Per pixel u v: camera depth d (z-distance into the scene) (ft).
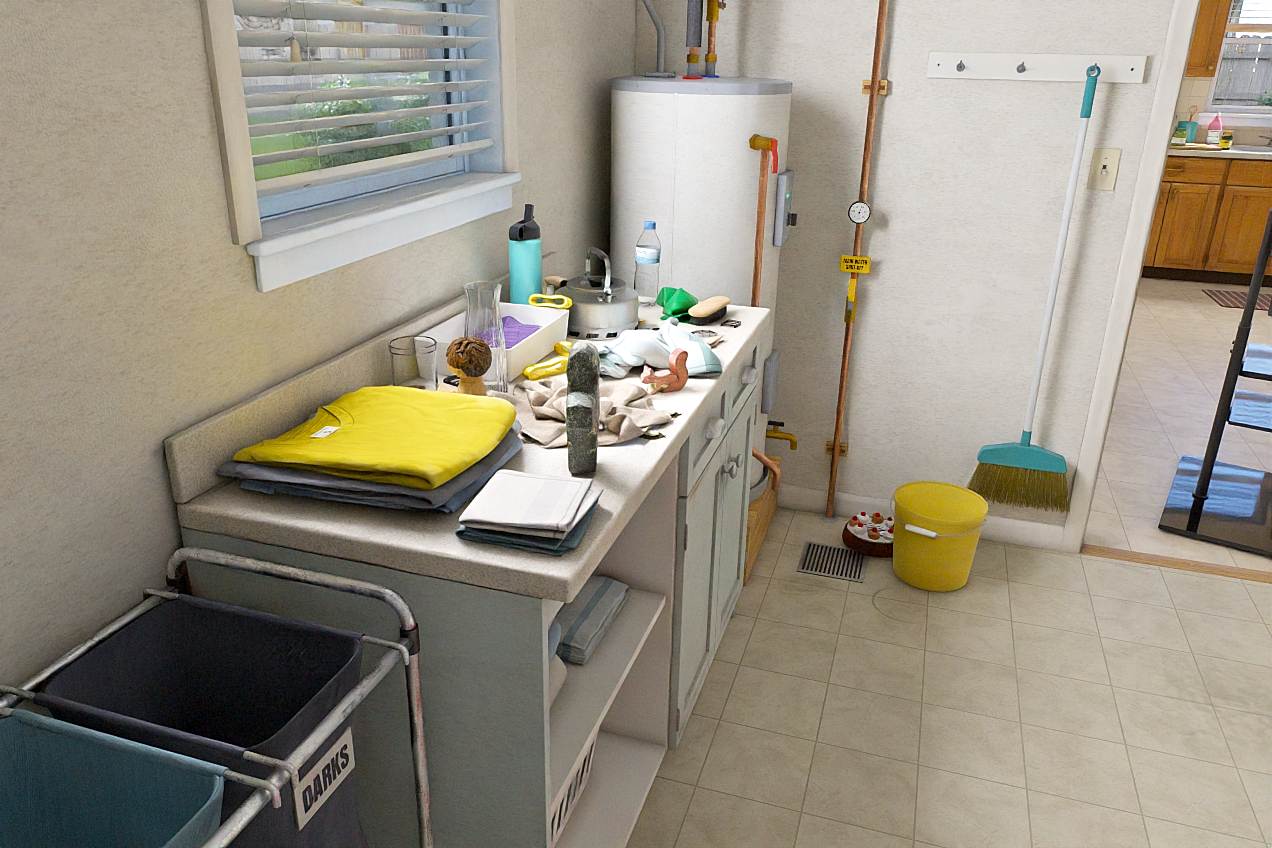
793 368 10.280
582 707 5.065
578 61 8.237
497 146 7.044
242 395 4.668
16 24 3.308
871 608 8.917
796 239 9.793
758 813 6.502
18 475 3.543
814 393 10.303
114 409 3.930
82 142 3.621
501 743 4.159
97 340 3.805
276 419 4.789
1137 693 7.799
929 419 10.004
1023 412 9.675
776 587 9.236
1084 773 6.920
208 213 4.294
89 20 3.582
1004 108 8.781
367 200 5.770
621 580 6.190
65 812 3.416
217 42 4.151
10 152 3.348
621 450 4.913
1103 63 8.360
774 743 7.160
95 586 3.955
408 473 4.090
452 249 6.514
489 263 7.087
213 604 3.995
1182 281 22.115
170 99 4.001
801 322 10.077
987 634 8.552
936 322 9.638
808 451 10.556
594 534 4.064
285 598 4.269
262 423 4.689
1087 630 8.639
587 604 5.734
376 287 5.678
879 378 10.021
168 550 4.326
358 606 4.145
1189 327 18.373
